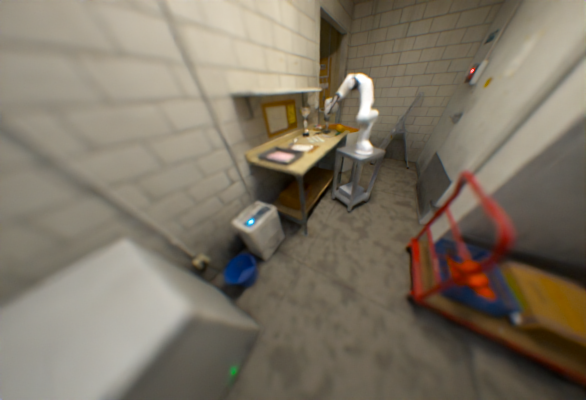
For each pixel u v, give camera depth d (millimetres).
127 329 378
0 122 395
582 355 681
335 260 1346
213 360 583
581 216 806
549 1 874
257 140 1235
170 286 466
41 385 309
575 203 785
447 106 2233
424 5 1825
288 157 1170
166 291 449
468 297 829
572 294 782
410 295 1019
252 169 1280
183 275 737
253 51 975
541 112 783
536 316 723
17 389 306
